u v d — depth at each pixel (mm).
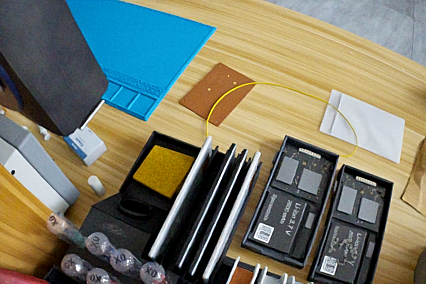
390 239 386
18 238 263
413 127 475
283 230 387
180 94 500
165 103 492
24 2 91
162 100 495
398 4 1877
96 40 562
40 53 105
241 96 497
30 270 295
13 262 264
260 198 401
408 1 1910
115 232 332
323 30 582
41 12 99
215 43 557
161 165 419
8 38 91
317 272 360
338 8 1798
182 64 529
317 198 410
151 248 313
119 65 529
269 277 324
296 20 594
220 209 334
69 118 127
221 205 336
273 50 550
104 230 332
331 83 515
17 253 267
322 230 396
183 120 477
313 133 467
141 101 491
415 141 462
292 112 485
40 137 462
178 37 561
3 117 290
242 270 328
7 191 232
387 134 462
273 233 385
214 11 602
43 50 106
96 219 338
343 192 411
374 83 519
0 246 241
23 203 257
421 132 470
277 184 420
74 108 128
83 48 122
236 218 374
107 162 442
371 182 417
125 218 344
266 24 585
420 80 528
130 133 466
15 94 109
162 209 399
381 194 411
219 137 463
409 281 355
